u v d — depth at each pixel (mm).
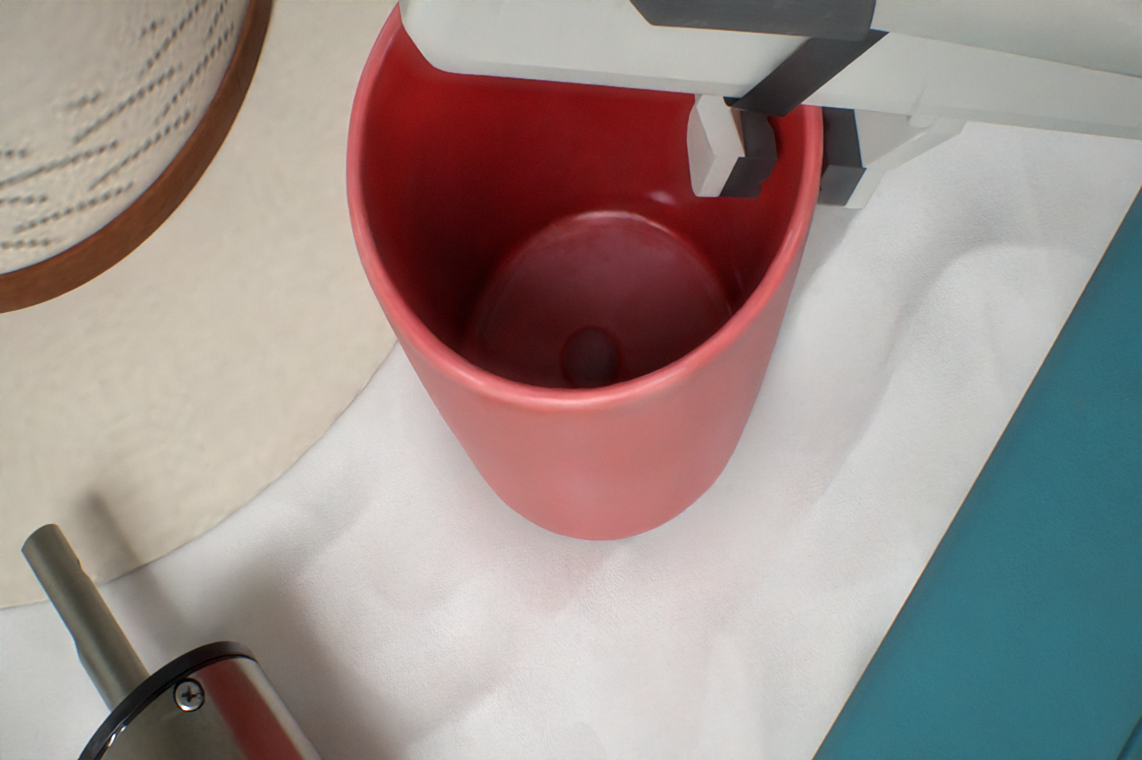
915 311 573
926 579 550
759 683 539
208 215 596
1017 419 564
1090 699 539
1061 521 554
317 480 567
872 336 571
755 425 564
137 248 594
